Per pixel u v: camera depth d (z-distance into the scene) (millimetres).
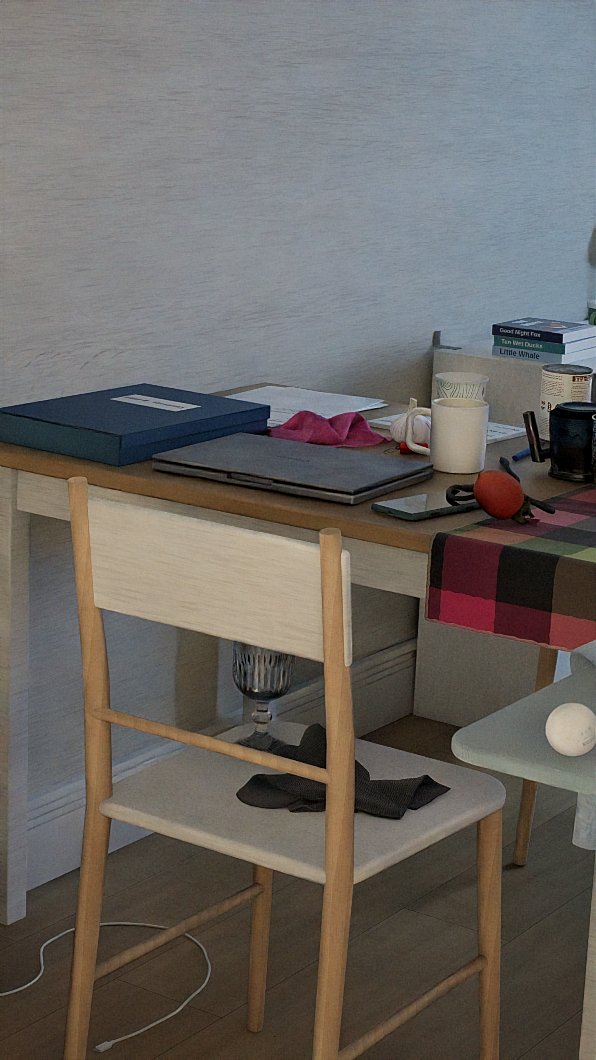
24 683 3076
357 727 4022
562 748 1469
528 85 4185
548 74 4246
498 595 2501
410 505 2657
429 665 4135
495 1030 2609
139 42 3171
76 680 3308
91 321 3189
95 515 2317
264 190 3502
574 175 4414
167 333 3350
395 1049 2812
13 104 2966
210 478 2790
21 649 3057
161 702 3508
